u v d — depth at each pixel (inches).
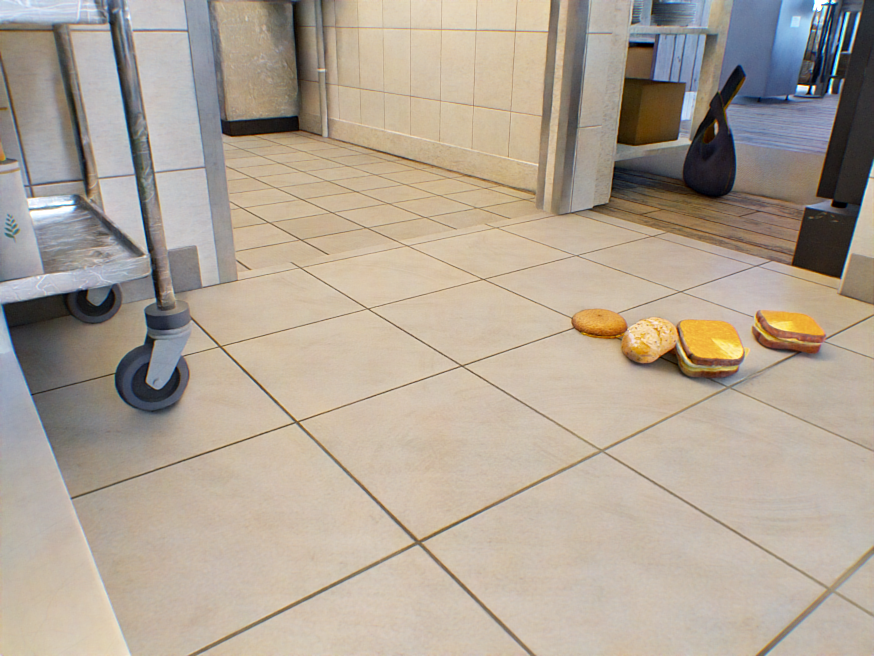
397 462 34.38
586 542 29.22
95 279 33.50
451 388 41.43
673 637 24.73
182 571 27.39
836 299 55.93
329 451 35.18
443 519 30.46
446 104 100.92
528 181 90.48
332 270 60.89
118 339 47.18
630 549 28.87
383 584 26.89
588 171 80.20
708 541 29.38
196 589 26.53
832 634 24.95
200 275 55.82
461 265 62.61
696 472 33.93
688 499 31.98
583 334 48.60
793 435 37.13
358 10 113.81
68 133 46.94
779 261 64.95
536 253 66.19
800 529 30.16
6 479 20.07
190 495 31.78
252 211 79.44
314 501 31.49
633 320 51.39
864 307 54.40
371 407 39.26
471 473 33.61
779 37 196.65
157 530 29.57
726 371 42.54
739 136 139.89
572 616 25.55
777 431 37.48
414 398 40.27
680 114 95.87
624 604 26.12
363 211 80.10
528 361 44.90
